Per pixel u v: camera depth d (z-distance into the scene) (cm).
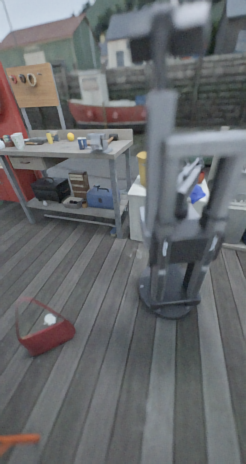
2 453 69.3
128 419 75.4
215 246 76.8
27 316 114.8
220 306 114.9
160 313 108.0
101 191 176.5
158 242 73.0
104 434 72.3
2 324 111.1
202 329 103.8
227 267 141.4
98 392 82.9
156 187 63.5
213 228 70.6
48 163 153.9
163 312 108.4
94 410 78.1
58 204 189.3
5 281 138.9
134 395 81.6
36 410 78.8
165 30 42.3
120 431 72.8
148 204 67.9
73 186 191.3
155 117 49.8
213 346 96.4
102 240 176.3
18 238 184.8
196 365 89.8
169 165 53.5
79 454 68.4
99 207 178.3
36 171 218.9
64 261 154.4
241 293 122.0
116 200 149.2
